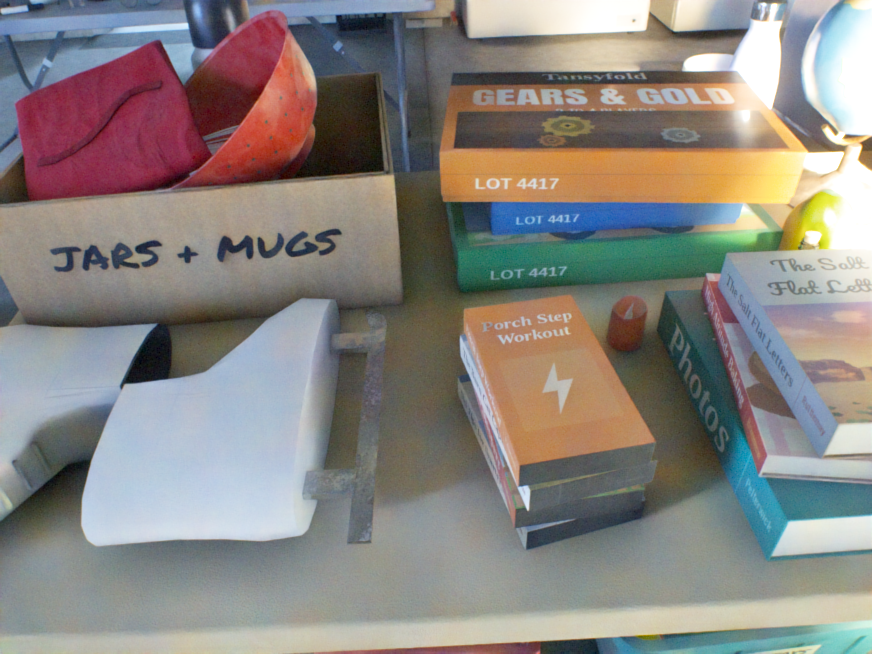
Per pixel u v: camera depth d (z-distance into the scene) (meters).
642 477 0.511
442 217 0.957
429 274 0.845
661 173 0.717
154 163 0.716
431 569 0.524
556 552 0.531
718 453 0.596
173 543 0.550
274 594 0.512
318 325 0.623
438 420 0.648
